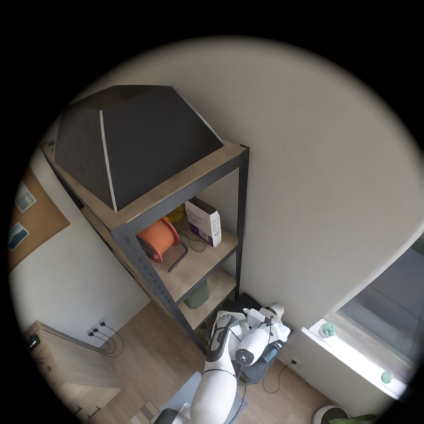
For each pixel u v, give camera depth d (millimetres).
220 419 427
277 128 479
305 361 1411
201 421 421
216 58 442
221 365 560
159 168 452
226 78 470
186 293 764
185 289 762
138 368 1774
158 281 575
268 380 1710
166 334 1969
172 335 1964
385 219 433
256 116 494
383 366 920
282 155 521
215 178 522
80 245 1211
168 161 464
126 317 1988
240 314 1210
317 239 626
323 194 512
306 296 873
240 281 1287
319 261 681
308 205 568
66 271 1218
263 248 867
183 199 474
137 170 418
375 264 527
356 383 1065
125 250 418
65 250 1142
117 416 1516
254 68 406
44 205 902
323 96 358
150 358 1831
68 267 1216
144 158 423
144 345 1903
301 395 1623
